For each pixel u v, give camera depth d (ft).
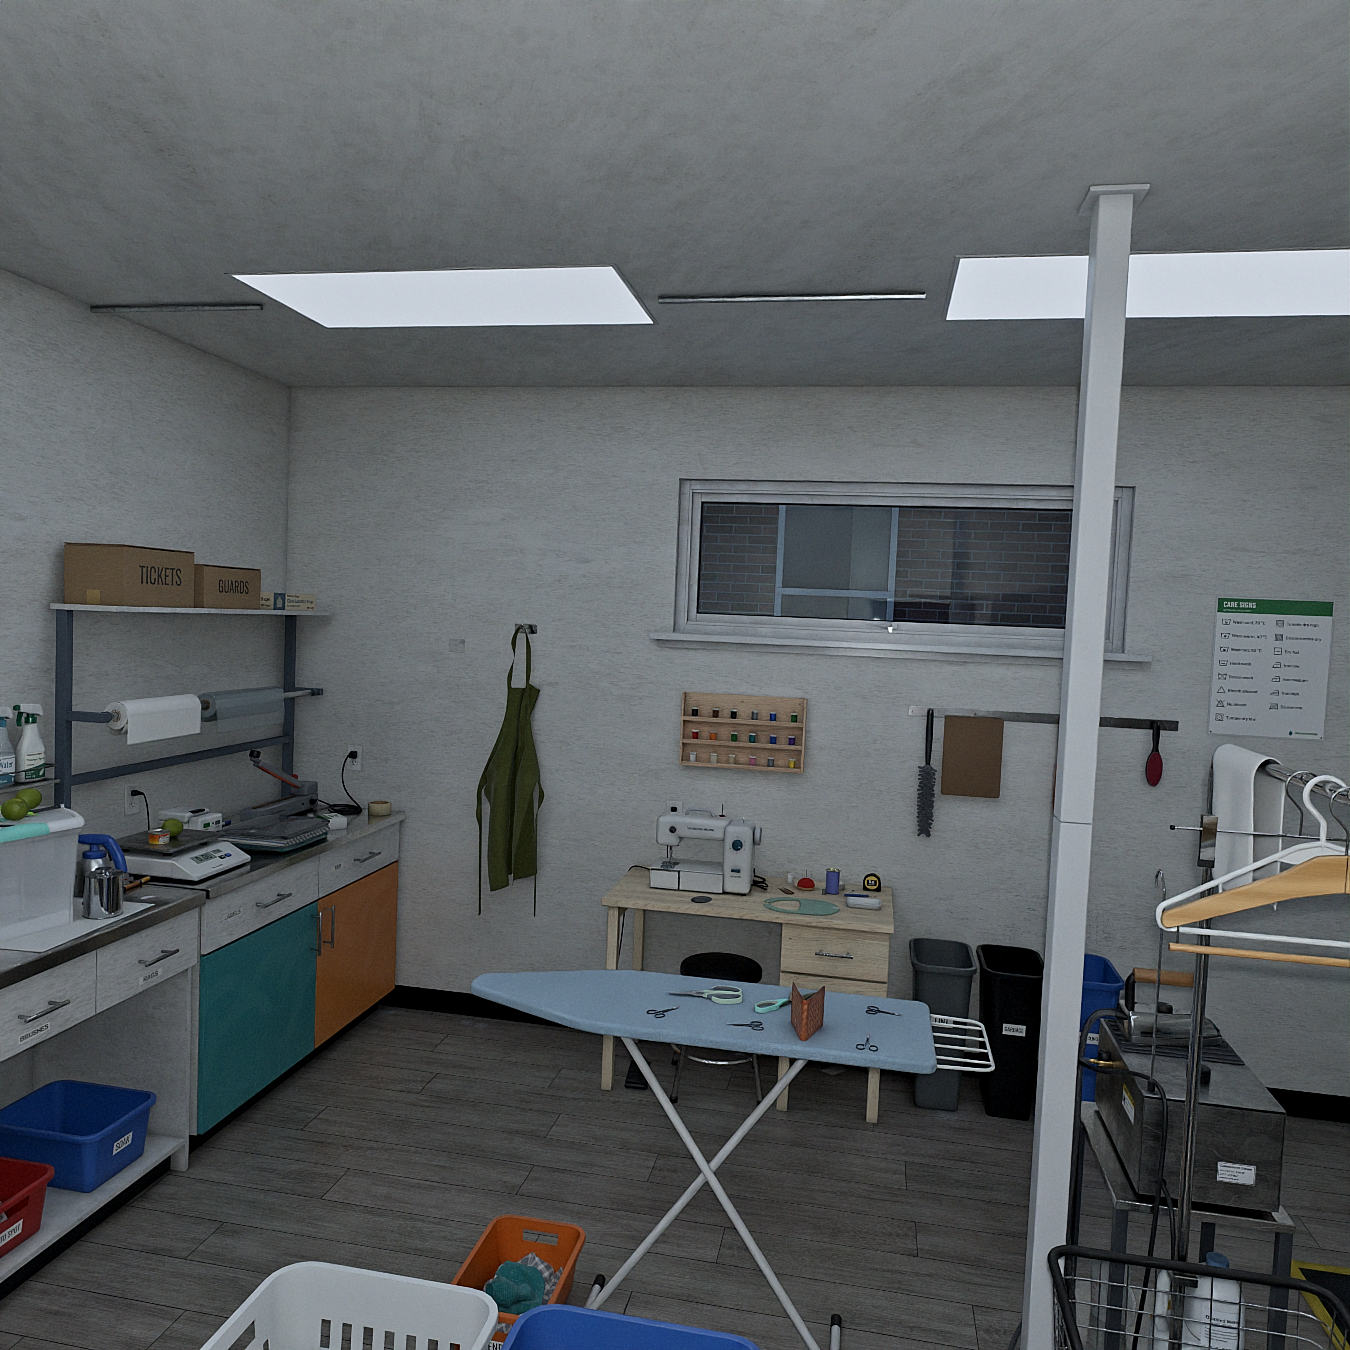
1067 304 9.856
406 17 5.521
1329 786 4.614
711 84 6.081
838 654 13.824
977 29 5.409
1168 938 13.220
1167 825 13.162
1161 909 4.845
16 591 10.559
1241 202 7.408
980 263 8.850
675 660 14.295
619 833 14.559
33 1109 10.279
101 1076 10.843
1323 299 9.401
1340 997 12.863
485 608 14.794
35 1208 8.934
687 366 12.962
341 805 15.150
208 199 8.171
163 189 8.008
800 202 7.739
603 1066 12.921
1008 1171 11.396
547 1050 14.024
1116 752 13.241
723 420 14.021
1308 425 12.648
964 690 13.570
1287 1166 11.762
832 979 12.288
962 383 13.243
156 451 12.485
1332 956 12.860
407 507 14.955
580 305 10.553
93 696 11.680
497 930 14.977
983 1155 11.720
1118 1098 7.602
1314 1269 9.807
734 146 6.867
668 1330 5.810
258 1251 9.444
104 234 9.072
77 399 11.223
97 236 9.131
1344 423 12.571
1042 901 13.498
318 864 12.891
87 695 11.590
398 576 15.029
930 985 12.646
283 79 6.235
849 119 6.433
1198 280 9.042
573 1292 9.061
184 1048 10.637
